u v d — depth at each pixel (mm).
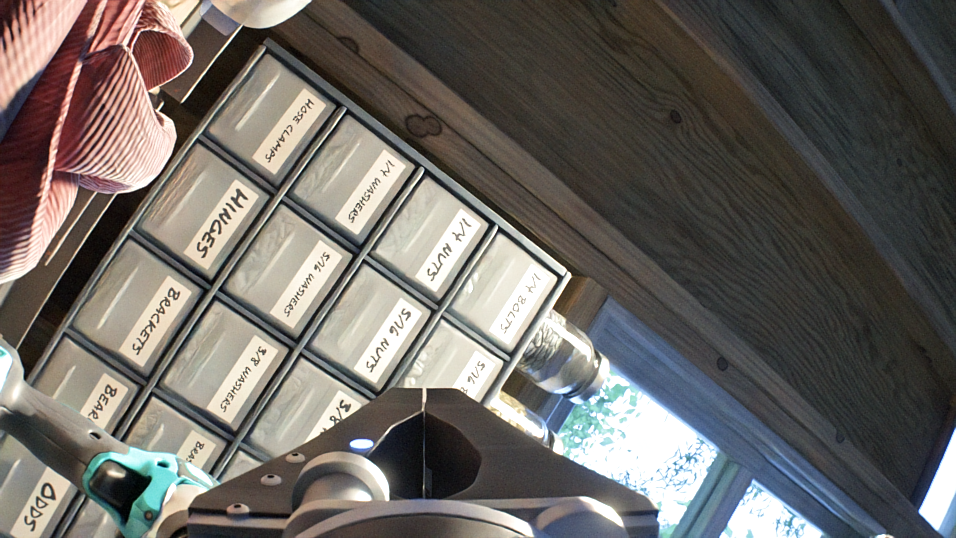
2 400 310
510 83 943
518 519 93
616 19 1002
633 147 1016
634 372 964
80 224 475
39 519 517
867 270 1185
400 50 795
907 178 1270
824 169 1048
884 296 1221
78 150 195
